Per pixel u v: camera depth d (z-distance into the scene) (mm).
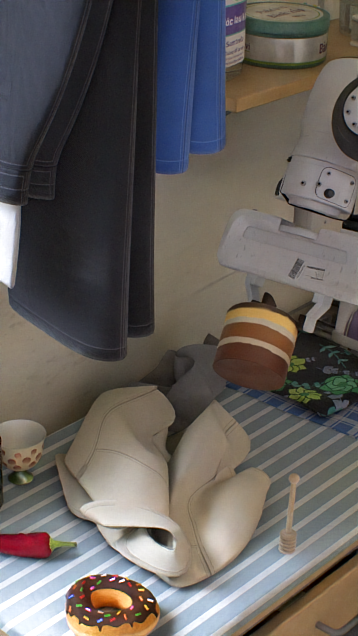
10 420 1594
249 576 1431
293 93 1591
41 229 1253
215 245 1870
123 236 1184
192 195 1789
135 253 1229
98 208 1174
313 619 1504
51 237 1244
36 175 1186
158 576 1427
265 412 1761
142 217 1208
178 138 1252
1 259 1206
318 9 1682
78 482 1538
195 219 1813
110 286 1208
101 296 1214
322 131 1423
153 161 1181
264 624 1447
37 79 1105
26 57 1108
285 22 1605
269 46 1620
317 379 1823
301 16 1641
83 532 1498
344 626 1507
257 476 1548
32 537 1440
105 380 1779
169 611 1372
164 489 1464
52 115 1115
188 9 1189
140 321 1272
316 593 1499
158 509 1442
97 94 1135
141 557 1403
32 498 1558
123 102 1118
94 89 1138
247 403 1782
